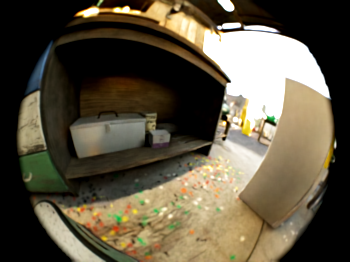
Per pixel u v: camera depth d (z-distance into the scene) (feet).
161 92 3.095
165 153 1.959
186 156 3.105
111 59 1.339
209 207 1.419
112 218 0.874
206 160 3.040
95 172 1.047
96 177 1.486
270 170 1.021
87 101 1.675
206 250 0.608
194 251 0.613
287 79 0.492
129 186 1.609
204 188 1.896
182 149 2.247
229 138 6.115
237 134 8.098
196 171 2.448
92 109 1.877
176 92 3.474
